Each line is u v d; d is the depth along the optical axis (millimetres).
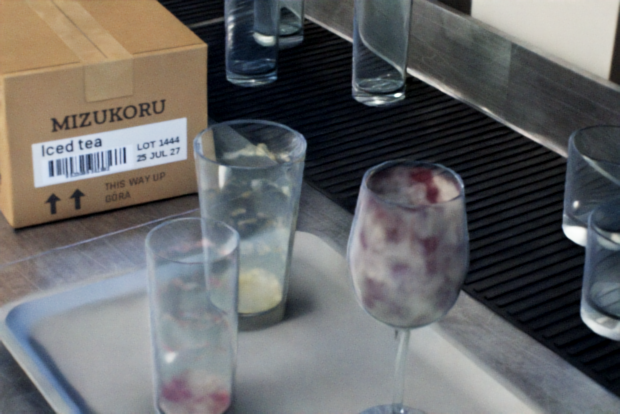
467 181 1381
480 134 1475
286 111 1513
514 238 1283
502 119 1515
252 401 1050
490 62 1507
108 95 1254
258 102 1524
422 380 1080
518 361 1114
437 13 1560
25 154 1244
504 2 1486
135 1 1369
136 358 1095
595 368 1100
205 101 1304
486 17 1516
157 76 1269
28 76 1212
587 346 1126
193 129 1311
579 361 1110
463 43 1536
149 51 1258
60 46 1262
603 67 1391
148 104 1277
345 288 1191
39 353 1097
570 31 1416
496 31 1494
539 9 1445
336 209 1326
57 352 1099
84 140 1263
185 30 1306
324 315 1156
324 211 1322
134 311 1153
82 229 1278
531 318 1161
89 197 1292
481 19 1523
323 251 1226
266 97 1544
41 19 1319
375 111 1512
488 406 1049
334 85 1576
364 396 1060
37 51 1250
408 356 1108
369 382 1076
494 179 1386
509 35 1485
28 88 1217
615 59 1375
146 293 1175
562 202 1348
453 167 1407
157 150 1303
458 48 1545
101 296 1160
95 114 1257
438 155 1429
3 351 1105
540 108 1460
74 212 1293
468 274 1225
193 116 1305
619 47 1367
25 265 1220
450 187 944
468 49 1532
